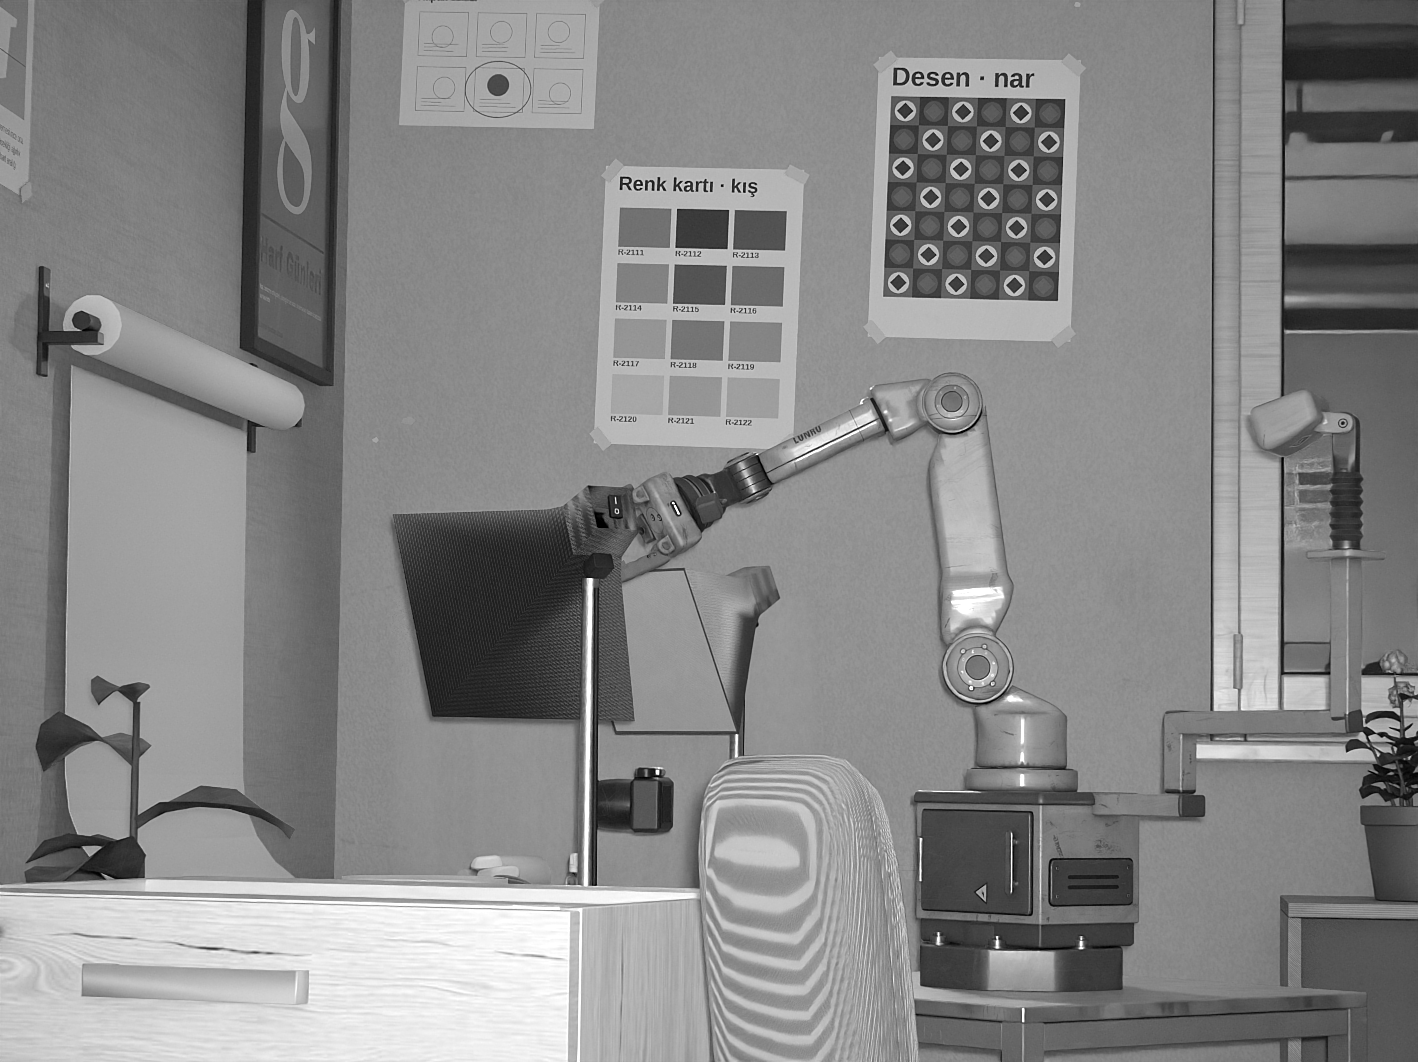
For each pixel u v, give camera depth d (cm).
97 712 405.9
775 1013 213.9
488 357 532.3
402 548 374.0
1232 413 522.0
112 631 412.1
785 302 527.1
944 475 394.8
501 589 364.7
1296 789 512.6
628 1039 259.9
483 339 532.6
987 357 522.7
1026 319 522.3
